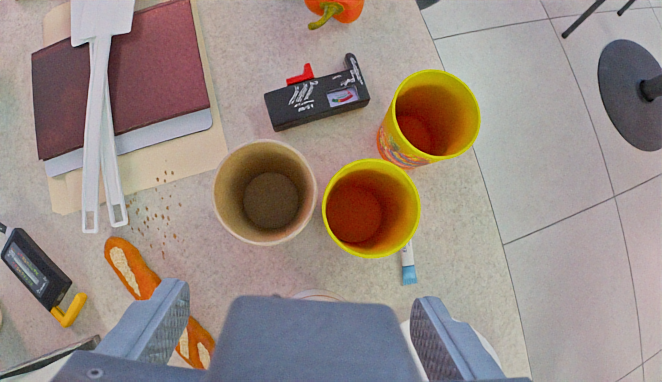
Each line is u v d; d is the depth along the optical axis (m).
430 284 0.482
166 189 0.472
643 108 1.262
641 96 1.246
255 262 0.474
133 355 0.113
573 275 1.253
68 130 0.446
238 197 0.448
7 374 0.448
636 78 1.265
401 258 0.477
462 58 1.258
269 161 0.428
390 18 0.491
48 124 0.444
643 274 1.269
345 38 0.487
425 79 0.380
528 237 1.248
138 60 0.456
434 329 0.150
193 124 0.471
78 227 0.465
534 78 1.269
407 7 0.493
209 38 0.480
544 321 1.243
